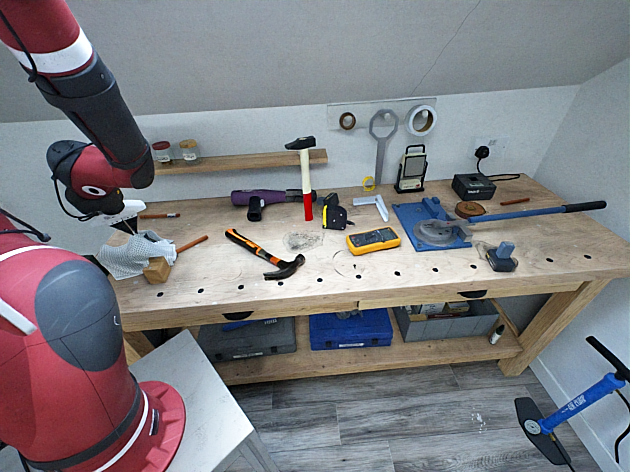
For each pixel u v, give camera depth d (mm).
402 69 861
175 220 1114
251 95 936
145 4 568
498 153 1181
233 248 963
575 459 1140
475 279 807
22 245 380
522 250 892
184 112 1014
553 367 1296
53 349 324
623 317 990
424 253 901
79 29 372
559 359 1260
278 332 1241
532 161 1262
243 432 522
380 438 1218
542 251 885
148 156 580
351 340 1240
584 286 951
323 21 646
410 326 1206
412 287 802
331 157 1172
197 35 658
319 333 1230
